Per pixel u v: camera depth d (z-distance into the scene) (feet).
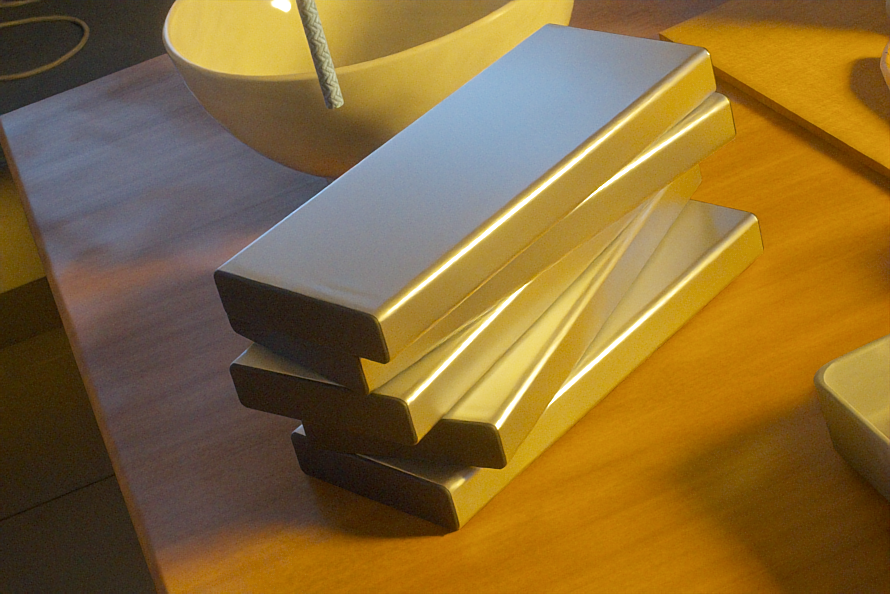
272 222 2.528
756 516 1.861
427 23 2.699
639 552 1.858
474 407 1.923
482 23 2.298
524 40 2.181
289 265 1.907
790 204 2.281
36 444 8.374
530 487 1.974
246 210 2.570
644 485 1.936
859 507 1.837
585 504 1.933
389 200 1.963
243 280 1.908
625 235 2.112
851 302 2.100
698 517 1.879
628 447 1.989
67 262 2.569
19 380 8.822
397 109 2.317
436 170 1.990
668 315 2.106
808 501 1.860
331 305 1.834
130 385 2.296
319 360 1.917
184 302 2.419
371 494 2.009
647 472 1.951
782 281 2.161
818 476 1.886
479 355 1.945
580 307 2.028
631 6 2.789
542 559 1.882
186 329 2.367
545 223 1.936
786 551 1.812
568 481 1.968
